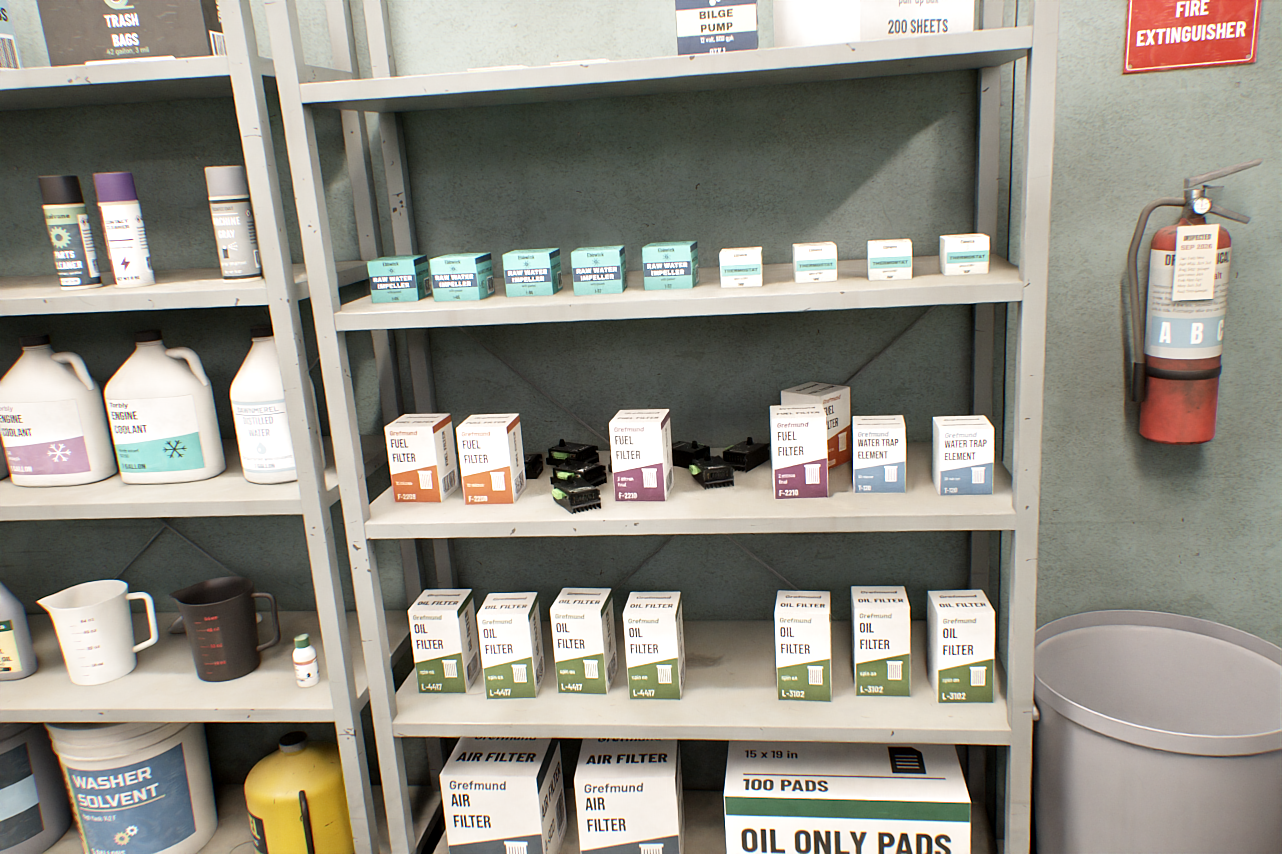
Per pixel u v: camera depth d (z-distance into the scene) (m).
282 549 2.419
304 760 2.231
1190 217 1.893
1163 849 1.813
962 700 1.913
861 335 2.121
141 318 2.309
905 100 1.992
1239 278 2.004
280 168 2.180
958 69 1.932
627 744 2.161
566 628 2.000
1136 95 1.942
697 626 2.287
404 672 2.467
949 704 1.914
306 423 1.832
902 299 1.648
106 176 1.861
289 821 2.177
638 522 1.806
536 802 2.087
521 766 2.109
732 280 1.776
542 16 2.034
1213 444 2.092
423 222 2.172
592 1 2.015
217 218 1.855
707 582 2.309
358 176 2.123
